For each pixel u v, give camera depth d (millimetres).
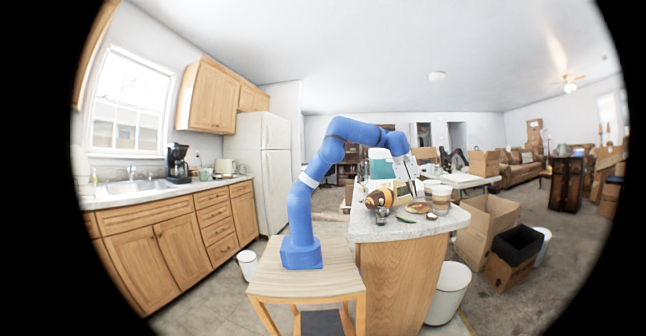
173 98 979
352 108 4840
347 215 2624
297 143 2516
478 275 735
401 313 424
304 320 445
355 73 2524
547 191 1496
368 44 1733
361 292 310
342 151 500
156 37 589
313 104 4233
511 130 4591
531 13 595
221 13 896
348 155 5288
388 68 2346
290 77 2513
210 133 1576
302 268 399
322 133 5434
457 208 558
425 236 469
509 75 1994
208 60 1178
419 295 434
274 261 419
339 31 1484
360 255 523
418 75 2548
